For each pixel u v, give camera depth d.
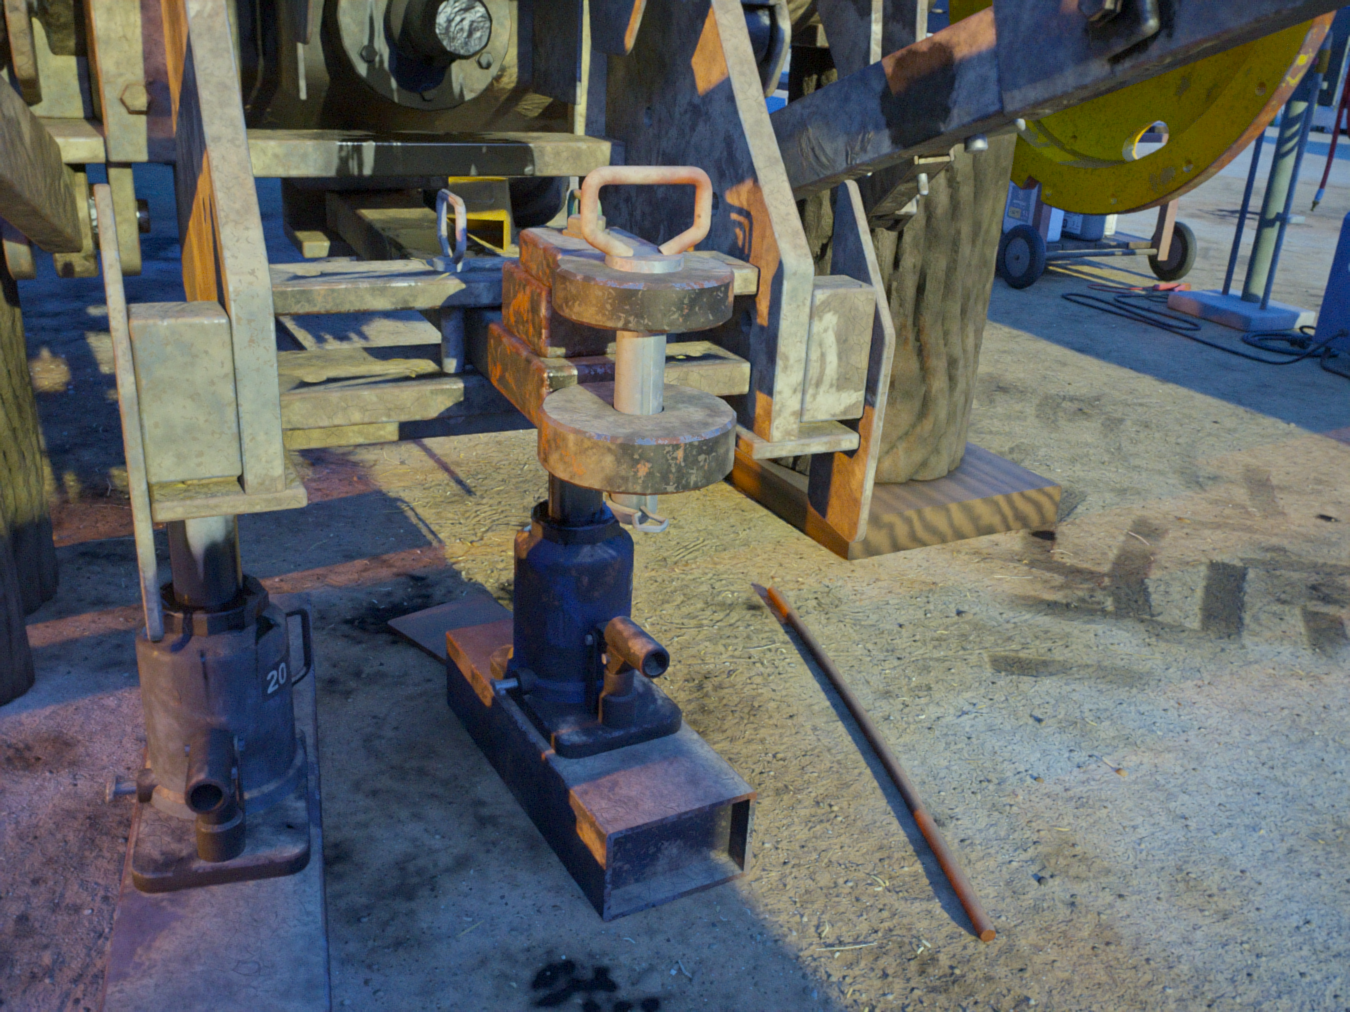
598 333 0.882
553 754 1.226
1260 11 0.868
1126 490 2.303
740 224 1.101
